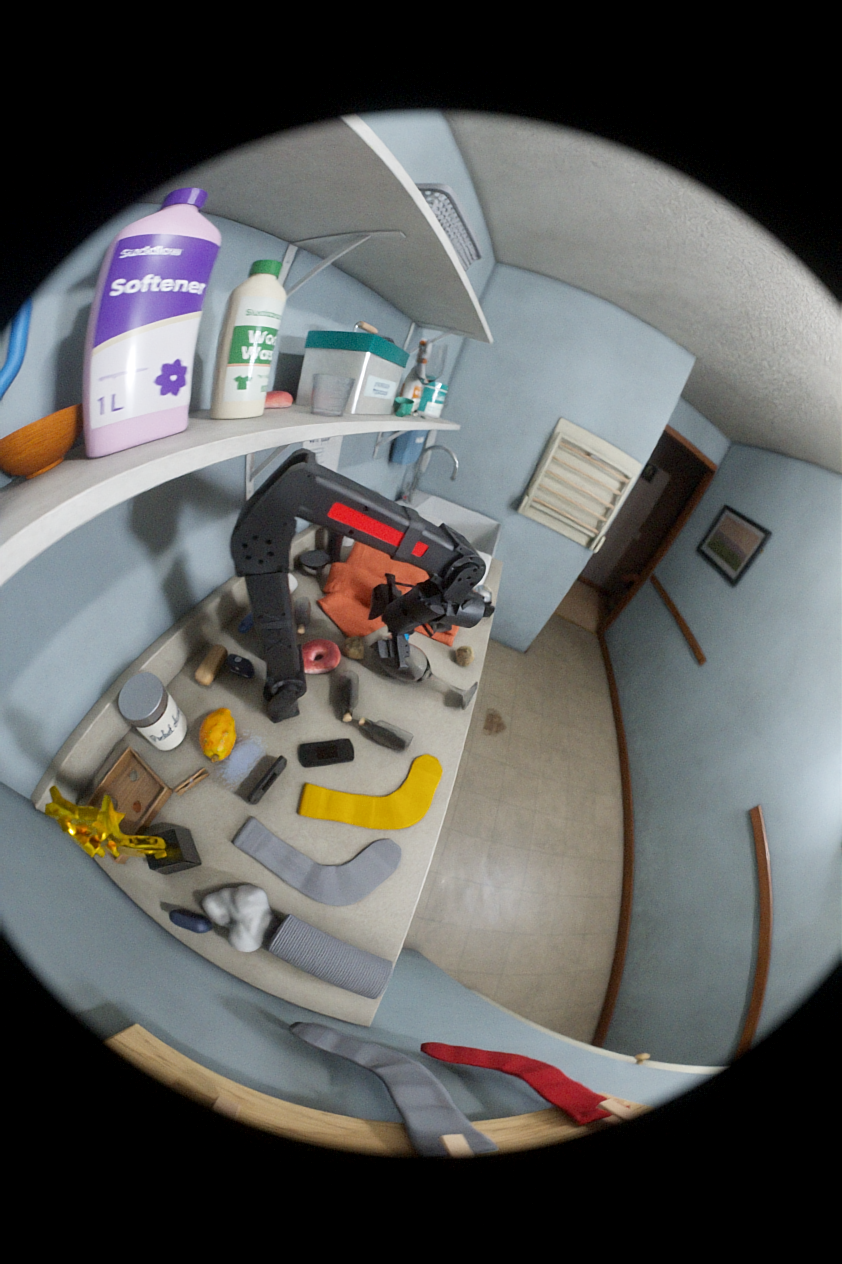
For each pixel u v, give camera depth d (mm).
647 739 1605
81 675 238
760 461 945
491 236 454
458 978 669
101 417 84
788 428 485
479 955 767
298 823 376
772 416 539
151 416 126
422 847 407
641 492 2785
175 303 65
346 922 285
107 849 127
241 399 218
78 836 87
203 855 276
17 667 111
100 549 229
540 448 1363
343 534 283
